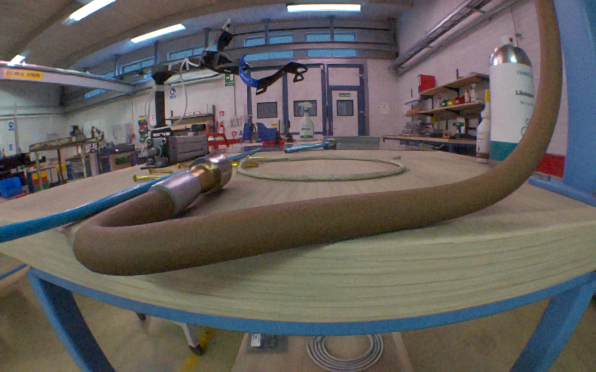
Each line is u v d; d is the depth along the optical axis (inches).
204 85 230.87
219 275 3.60
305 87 225.32
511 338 29.91
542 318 6.35
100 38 164.71
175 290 3.78
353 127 231.19
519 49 7.62
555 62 3.00
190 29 201.49
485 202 3.41
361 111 225.51
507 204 4.51
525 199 4.78
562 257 3.08
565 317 5.05
